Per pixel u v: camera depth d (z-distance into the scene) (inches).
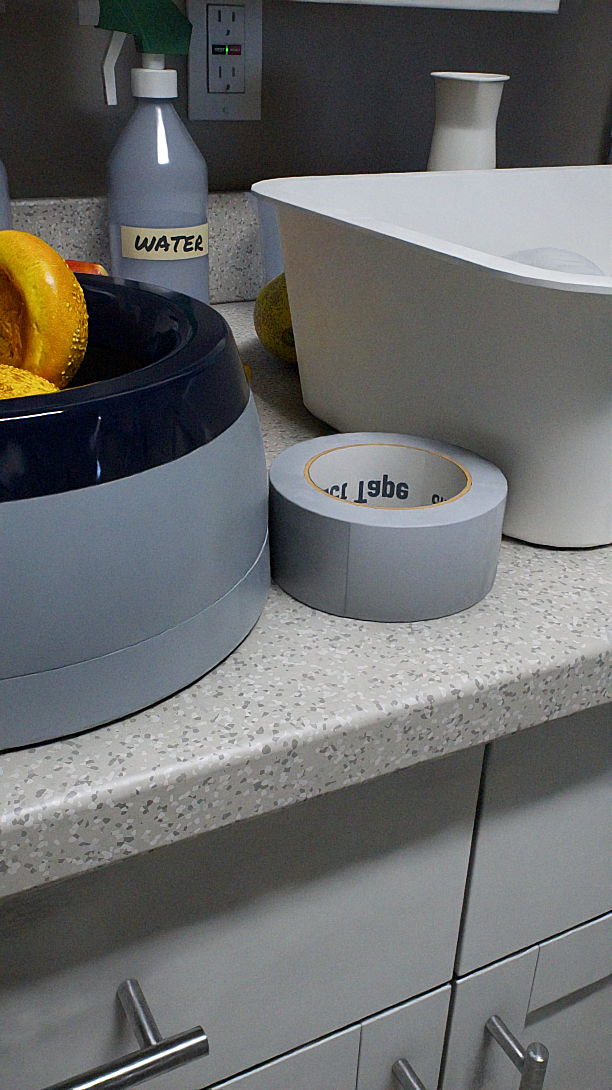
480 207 29.56
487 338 19.17
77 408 13.40
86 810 13.72
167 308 18.22
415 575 17.44
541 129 41.89
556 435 18.99
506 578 19.46
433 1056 22.57
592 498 19.74
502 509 18.27
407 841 18.88
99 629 14.20
